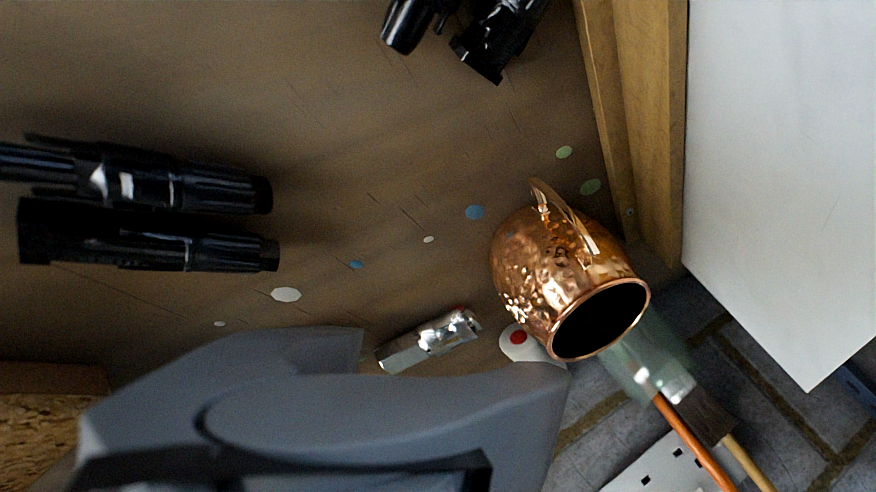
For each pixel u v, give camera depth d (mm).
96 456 64
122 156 119
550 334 219
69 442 151
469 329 265
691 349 466
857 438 433
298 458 80
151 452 68
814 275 204
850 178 151
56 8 102
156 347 172
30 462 147
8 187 117
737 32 154
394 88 162
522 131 214
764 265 237
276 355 111
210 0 117
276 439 80
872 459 423
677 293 503
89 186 117
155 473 65
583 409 418
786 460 413
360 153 171
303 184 165
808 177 168
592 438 404
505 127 206
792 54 140
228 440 76
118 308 154
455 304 272
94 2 105
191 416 79
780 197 190
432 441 99
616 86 220
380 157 177
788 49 140
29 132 109
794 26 133
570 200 275
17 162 107
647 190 277
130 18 111
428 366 299
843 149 146
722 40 162
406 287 235
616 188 282
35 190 113
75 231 123
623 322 292
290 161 157
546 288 218
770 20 139
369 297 224
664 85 189
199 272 163
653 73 191
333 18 137
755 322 293
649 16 169
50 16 103
